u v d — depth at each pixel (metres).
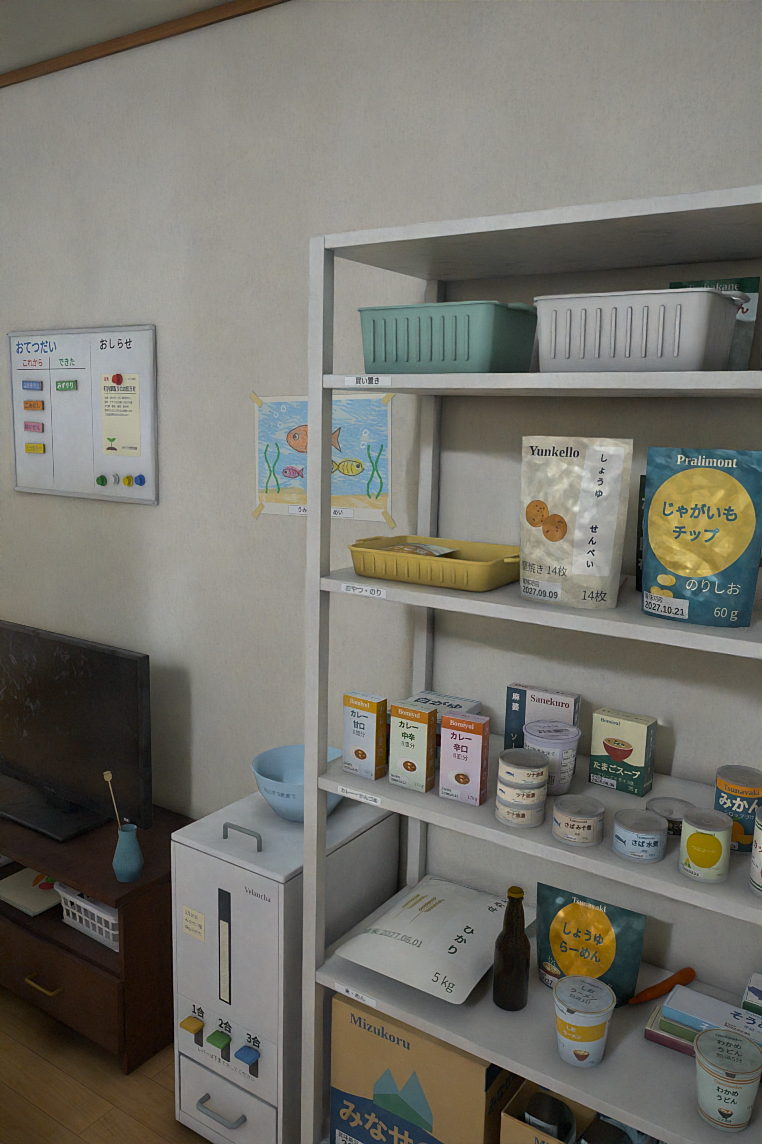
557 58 1.706
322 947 1.789
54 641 2.426
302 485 2.182
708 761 1.716
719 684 1.685
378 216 1.968
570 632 1.840
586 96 1.684
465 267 1.707
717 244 1.433
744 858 1.426
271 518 2.252
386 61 1.909
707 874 1.346
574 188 1.719
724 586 1.309
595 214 1.279
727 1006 1.578
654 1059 1.553
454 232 1.406
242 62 2.122
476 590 1.532
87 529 2.659
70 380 2.592
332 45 1.978
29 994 2.380
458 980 1.672
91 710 2.374
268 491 2.245
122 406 2.493
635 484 1.726
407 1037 1.714
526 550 1.477
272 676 2.319
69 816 2.514
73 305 2.567
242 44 2.115
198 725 2.499
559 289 1.761
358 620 2.140
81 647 2.364
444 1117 1.690
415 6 1.856
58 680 2.438
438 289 1.871
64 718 2.445
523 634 1.901
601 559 1.412
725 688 1.680
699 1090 1.422
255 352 2.213
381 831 2.059
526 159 1.765
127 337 2.447
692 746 1.729
